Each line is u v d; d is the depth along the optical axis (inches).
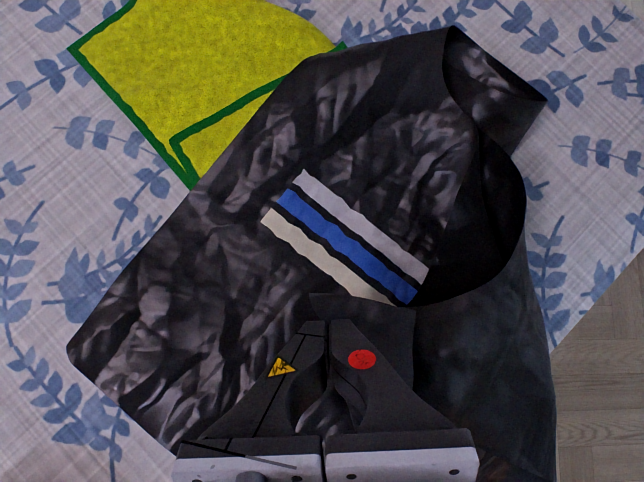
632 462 41.81
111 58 11.57
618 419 42.40
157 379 10.28
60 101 11.42
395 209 11.31
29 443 10.07
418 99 10.54
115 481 10.04
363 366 6.26
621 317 44.04
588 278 11.42
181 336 10.51
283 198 11.05
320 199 11.18
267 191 10.97
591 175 11.88
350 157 11.06
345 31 12.17
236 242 10.93
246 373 10.51
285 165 10.96
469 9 12.50
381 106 10.63
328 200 11.20
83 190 11.08
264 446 4.79
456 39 10.91
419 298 9.88
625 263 11.54
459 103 10.76
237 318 10.70
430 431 4.82
